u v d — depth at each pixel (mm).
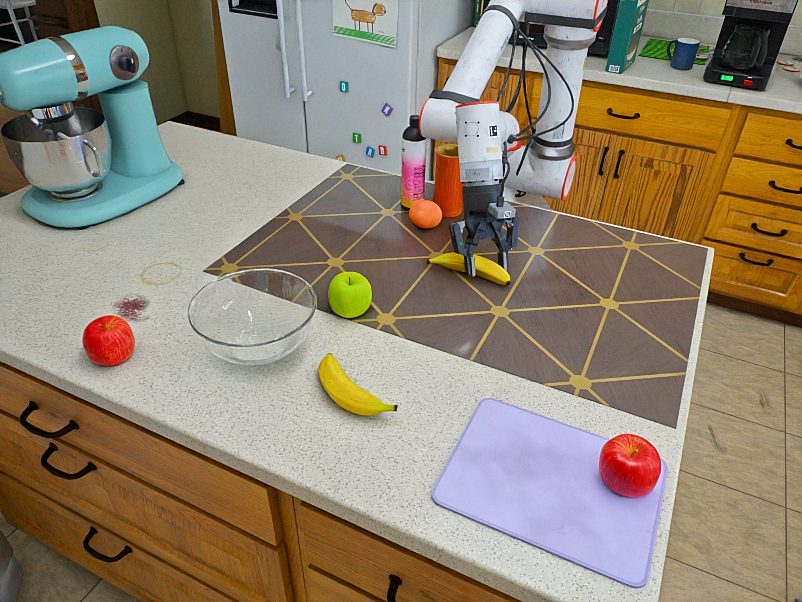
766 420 2156
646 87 2239
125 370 987
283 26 2485
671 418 924
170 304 1125
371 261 1246
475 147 1113
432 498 808
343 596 969
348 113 2629
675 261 1267
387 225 1361
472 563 741
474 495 808
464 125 1115
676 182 2387
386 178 1544
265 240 1302
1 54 1169
